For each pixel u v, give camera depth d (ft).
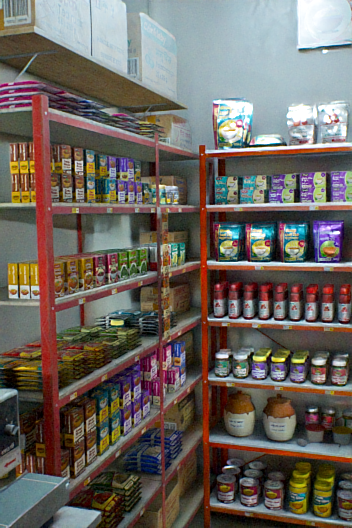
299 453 10.083
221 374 10.468
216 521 10.983
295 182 9.995
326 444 10.300
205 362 10.469
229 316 10.344
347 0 10.327
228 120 10.082
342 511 10.029
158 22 11.546
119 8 8.078
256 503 10.562
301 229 9.887
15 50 6.692
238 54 11.104
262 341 11.452
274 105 10.975
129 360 7.750
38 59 7.094
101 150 9.475
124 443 7.649
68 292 6.401
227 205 10.099
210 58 11.281
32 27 6.028
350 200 9.508
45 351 5.941
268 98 10.999
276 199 9.884
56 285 6.145
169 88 9.820
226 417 10.714
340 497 10.043
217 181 10.427
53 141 8.217
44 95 6.043
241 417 10.572
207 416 10.549
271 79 10.950
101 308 9.839
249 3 10.954
